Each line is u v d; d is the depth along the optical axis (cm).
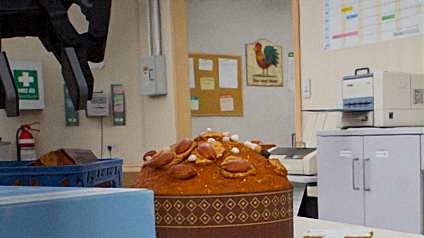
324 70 462.5
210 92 766.8
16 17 48.8
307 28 474.3
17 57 660.0
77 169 60.0
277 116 815.5
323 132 371.7
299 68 484.5
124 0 709.6
